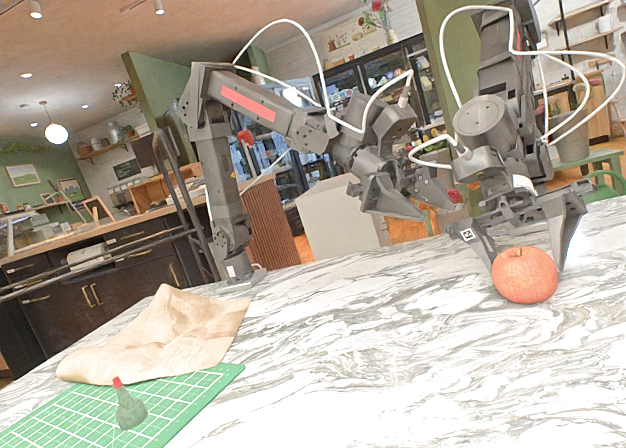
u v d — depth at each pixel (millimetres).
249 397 388
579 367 289
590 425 239
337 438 295
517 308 395
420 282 535
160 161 1955
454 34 1802
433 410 293
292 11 4667
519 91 508
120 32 3819
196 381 451
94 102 5712
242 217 770
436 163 534
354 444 284
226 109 739
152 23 3844
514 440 246
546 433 243
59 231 6093
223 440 335
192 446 340
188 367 487
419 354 369
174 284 2383
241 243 775
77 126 6715
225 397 402
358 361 390
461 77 1843
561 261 396
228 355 498
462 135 451
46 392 568
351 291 583
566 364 296
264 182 2637
